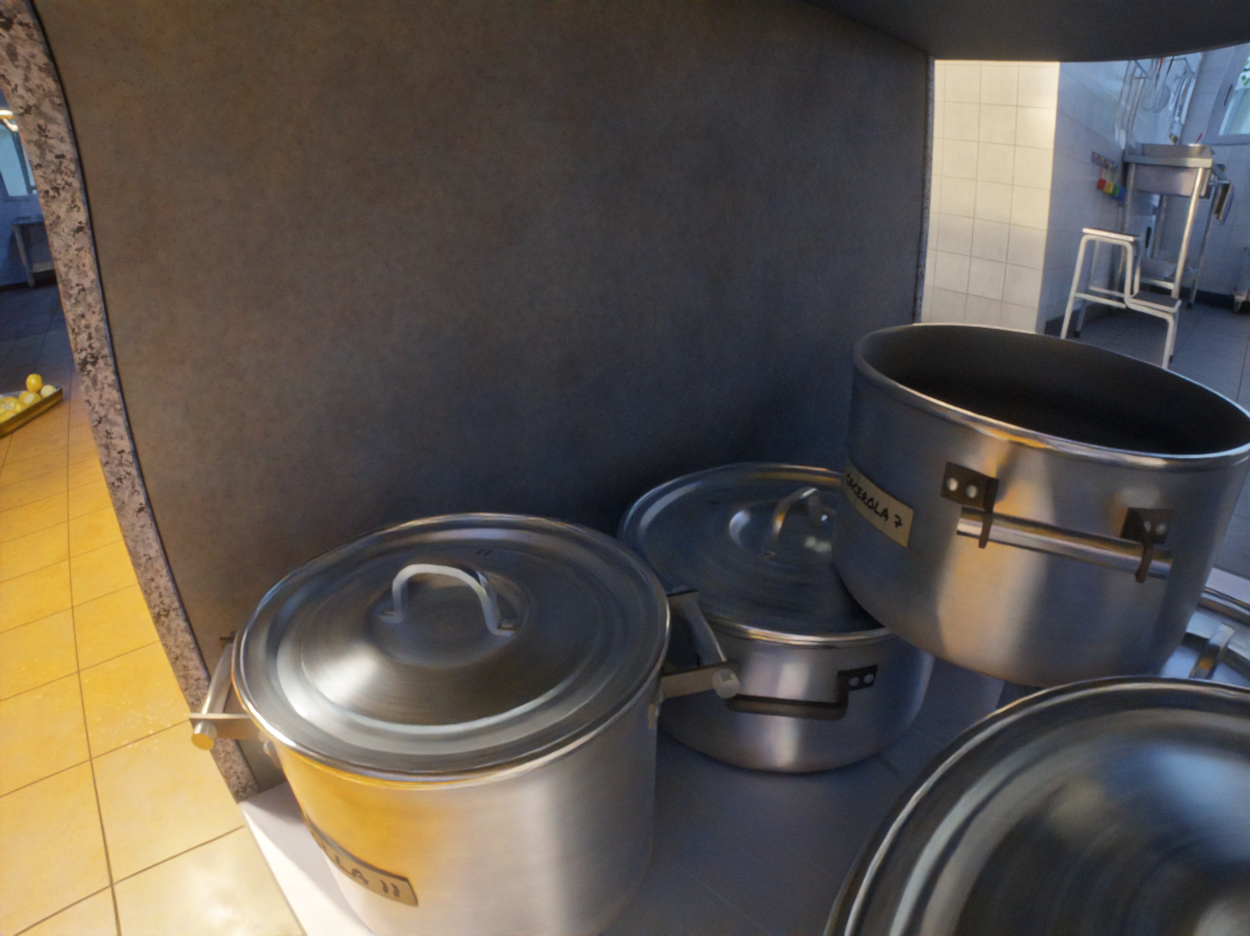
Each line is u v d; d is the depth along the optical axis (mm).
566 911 305
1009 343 491
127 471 314
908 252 783
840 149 633
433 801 246
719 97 509
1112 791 157
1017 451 292
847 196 664
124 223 276
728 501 550
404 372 416
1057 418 492
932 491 334
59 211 251
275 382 362
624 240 496
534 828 268
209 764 654
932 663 461
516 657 298
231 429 353
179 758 655
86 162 254
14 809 558
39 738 648
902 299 805
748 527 519
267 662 294
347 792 250
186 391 328
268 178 320
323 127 329
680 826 412
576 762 266
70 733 662
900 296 799
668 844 399
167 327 310
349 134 340
